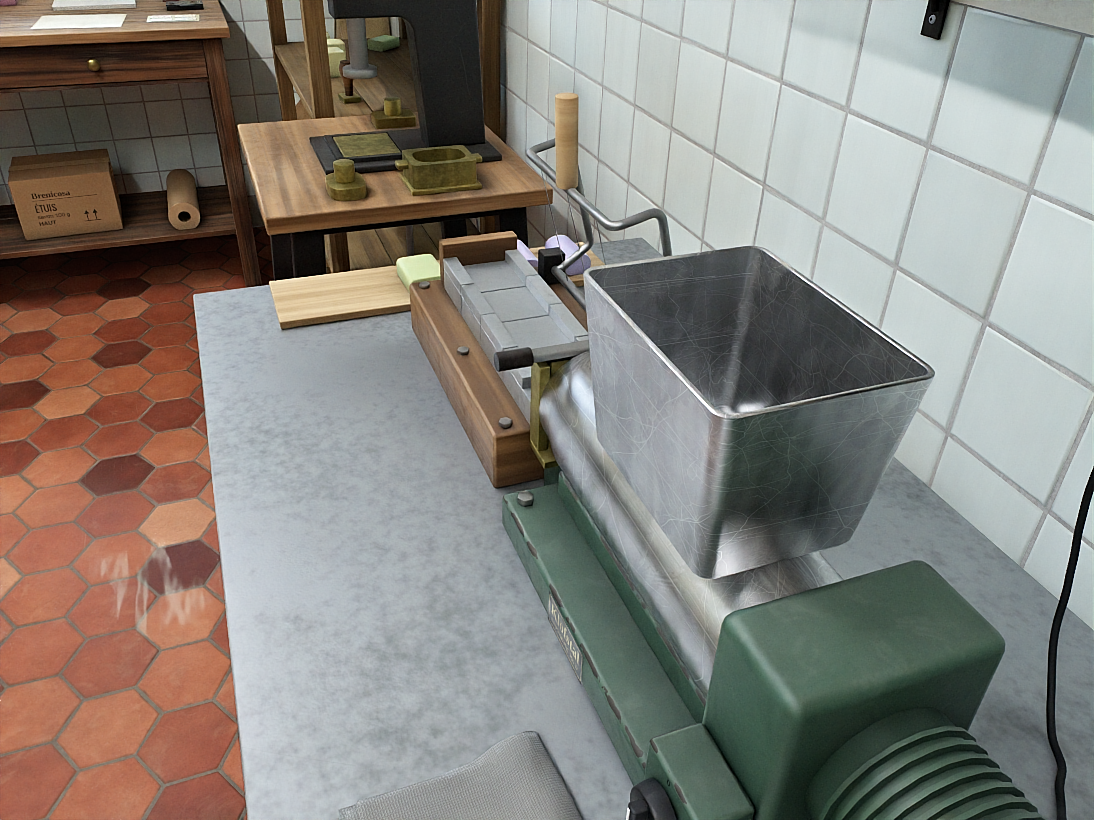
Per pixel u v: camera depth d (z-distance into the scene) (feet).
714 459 1.634
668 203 4.584
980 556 2.795
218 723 5.436
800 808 1.692
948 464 3.033
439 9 4.968
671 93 4.356
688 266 2.147
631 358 1.879
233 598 2.553
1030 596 2.655
